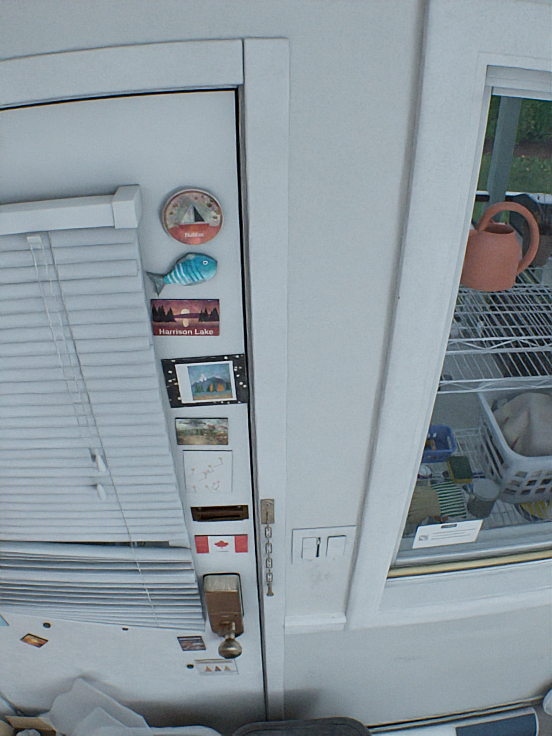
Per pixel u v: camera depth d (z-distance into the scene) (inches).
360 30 20.55
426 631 52.45
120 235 24.03
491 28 20.02
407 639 53.22
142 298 26.10
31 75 20.03
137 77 20.59
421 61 21.31
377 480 36.08
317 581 44.61
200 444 33.84
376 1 19.84
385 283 27.99
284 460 34.44
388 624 49.18
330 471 36.28
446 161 23.61
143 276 26.67
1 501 34.43
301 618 47.94
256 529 39.65
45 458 32.13
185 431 33.11
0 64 19.59
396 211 25.62
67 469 32.95
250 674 56.05
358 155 23.88
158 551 38.79
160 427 31.23
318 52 21.05
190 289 27.48
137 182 23.95
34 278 24.93
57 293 25.51
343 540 40.57
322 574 43.99
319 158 23.88
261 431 32.79
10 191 23.58
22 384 28.76
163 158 23.39
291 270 27.22
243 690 58.99
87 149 22.81
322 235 26.18
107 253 24.50
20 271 24.72
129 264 25.00
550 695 65.85
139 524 36.43
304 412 32.95
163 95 21.71
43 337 26.96
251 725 52.95
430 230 25.63
